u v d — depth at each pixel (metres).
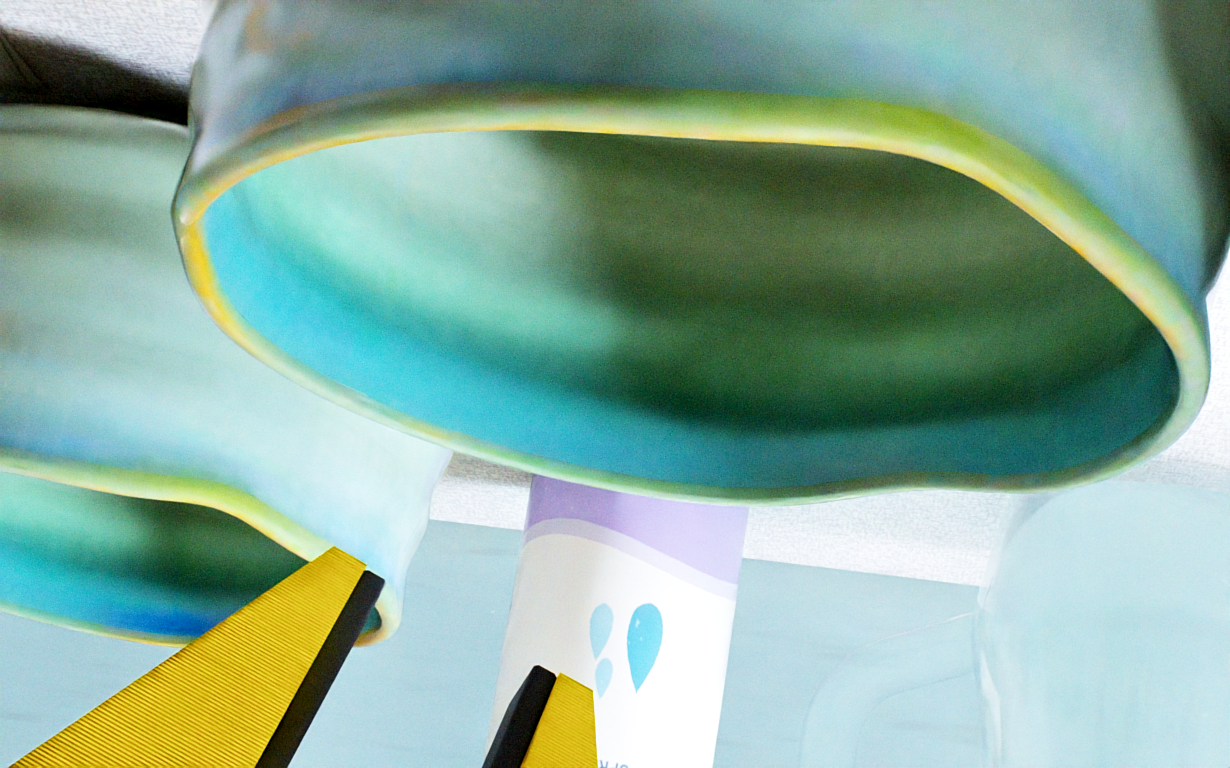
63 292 0.354
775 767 0.608
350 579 0.170
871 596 0.623
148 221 0.360
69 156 0.361
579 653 0.504
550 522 0.521
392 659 0.628
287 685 0.156
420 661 0.627
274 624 0.161
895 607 0.621
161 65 0.383
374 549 0.384
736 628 0.623
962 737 0.607
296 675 0.158
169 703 0.149
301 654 0.160
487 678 0.624
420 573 0.636
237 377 0.361
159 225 0.360
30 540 0.454
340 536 0.374
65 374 0.352
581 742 0.167
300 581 0.166
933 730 0.608
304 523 0.367
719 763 0.610
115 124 0.365
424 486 0.400
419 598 0.633
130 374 0.354
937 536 0.569
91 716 0.145
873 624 0.620
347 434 0.375
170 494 0.353
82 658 0.635
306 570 0.168
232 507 0.358
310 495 0.370
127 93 0.395
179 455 0.355
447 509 0.614
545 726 0.167
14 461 0.348
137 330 0.356
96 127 0.363
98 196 0.360
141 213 0.360
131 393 0.353
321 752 0.620
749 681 0.617
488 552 0.636
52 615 0.452
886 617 0.620
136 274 0.356
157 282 0.357
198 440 0.357
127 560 0.459
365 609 0.168
